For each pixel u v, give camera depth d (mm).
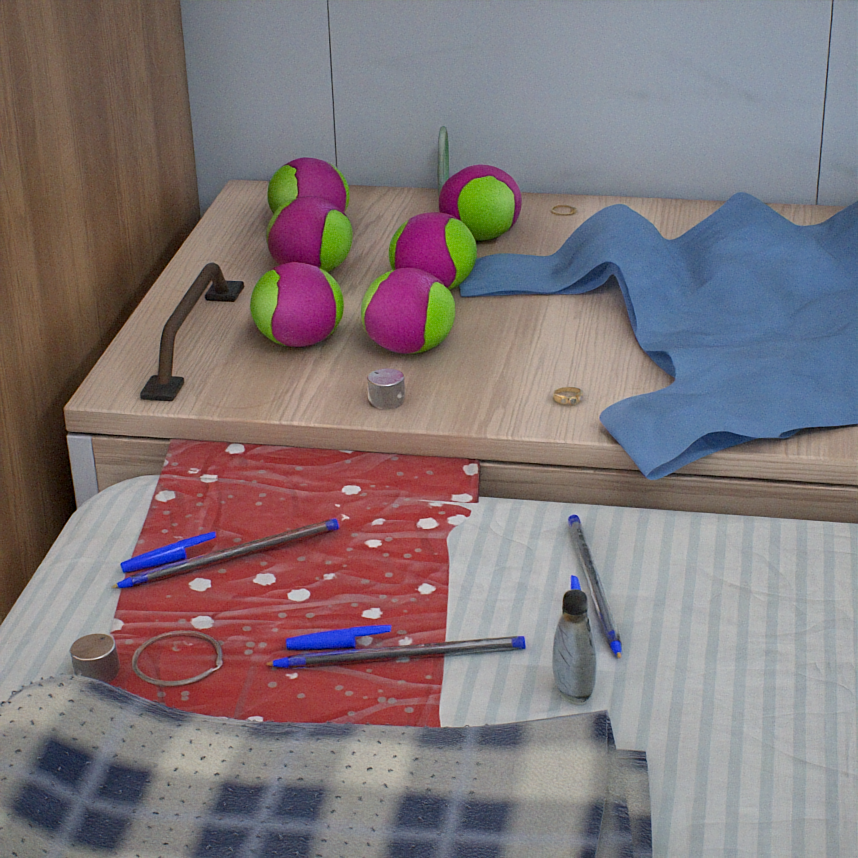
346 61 1534
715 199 1535
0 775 878
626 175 1539
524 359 1288
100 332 1395
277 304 1277
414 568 1097
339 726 944
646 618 1047
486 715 975
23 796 873
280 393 1254
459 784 896
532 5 1482
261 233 1493
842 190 1512
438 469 1200
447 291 1285
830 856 875
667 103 1502
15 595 1263
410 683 1000
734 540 1115
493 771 903
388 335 1270
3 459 1227
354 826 874
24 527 1271
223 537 1132
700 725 963
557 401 1231
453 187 1440
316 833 871
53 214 1286
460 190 1436
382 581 1086
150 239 1495
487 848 857
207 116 1580
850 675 996
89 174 1350
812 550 1103
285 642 1036
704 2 1456
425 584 1082
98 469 1263
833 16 1444
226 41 1544
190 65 1560
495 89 1523
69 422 1249
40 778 886
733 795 915
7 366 1224
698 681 995
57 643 1041
